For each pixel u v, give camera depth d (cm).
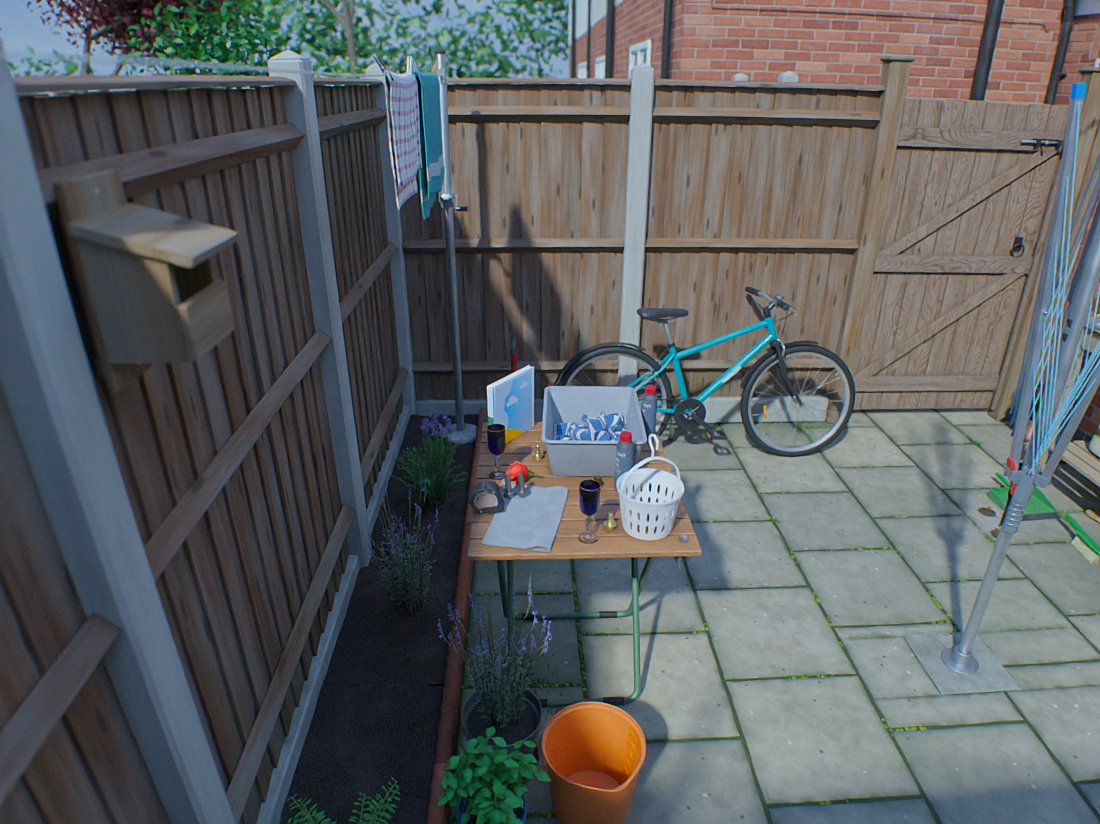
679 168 342.7
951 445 378.3
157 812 121.6
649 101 323.6
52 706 90.3
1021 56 519.8
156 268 95.5
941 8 504.0
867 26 508.7
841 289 372.9
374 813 161.7
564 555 172.7
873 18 506.3
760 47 513.4
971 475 348.9
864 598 265.1
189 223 106.3
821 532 304.8
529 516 186.8
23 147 82.5
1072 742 203.3
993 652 238.3
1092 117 331.3
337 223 251.3
